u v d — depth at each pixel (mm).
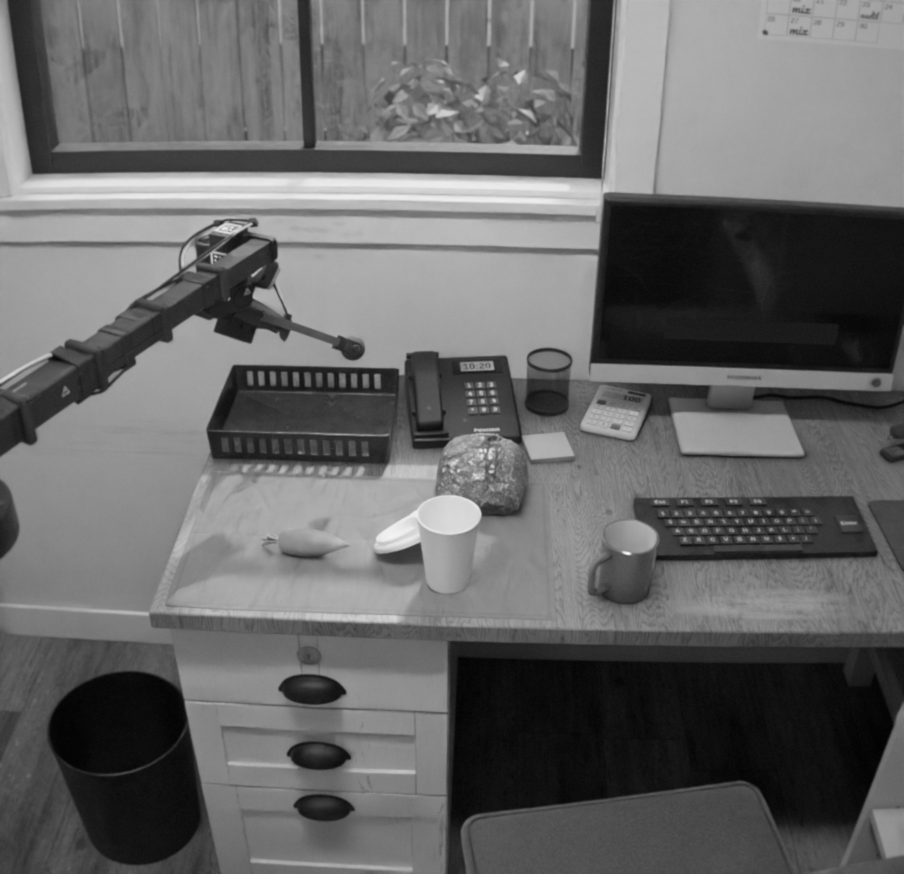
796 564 1652
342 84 3824
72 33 3733
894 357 1864
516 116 3862
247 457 1873
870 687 2436
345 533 1708
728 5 1743
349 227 1970
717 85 1818
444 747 1717
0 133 1885
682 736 2322
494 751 2288
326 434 1839
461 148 1987
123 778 1861
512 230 1962
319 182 1959
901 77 1790
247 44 3748
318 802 1787
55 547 2414
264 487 1808
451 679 1781
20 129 1948
